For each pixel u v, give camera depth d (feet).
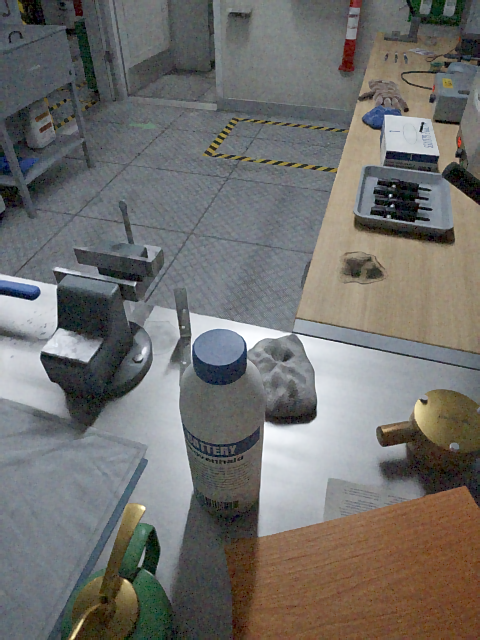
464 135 3.691
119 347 2.050
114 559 1.164
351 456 1.837
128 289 1.946
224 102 12.723
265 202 9.064
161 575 1.516
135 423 1.952
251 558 1.382
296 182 9.675
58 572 1.511
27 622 1.401
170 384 2.104
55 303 2.510
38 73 7.903
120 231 8.323
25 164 8.568
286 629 1.244
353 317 2.426
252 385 1.236
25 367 2.177
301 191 9.391
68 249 7.921
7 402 2.021
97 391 1.960
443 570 1.351
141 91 14.093
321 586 1.324
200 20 14.558
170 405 2.019
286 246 7.966
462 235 2.995
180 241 8.082
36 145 9.267
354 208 3.050
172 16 14.701
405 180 3.504
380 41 6.903
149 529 1.360
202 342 1.180
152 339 2.311
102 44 12.357
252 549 1.402
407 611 1.273
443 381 2.112
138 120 12.299
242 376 1.212
